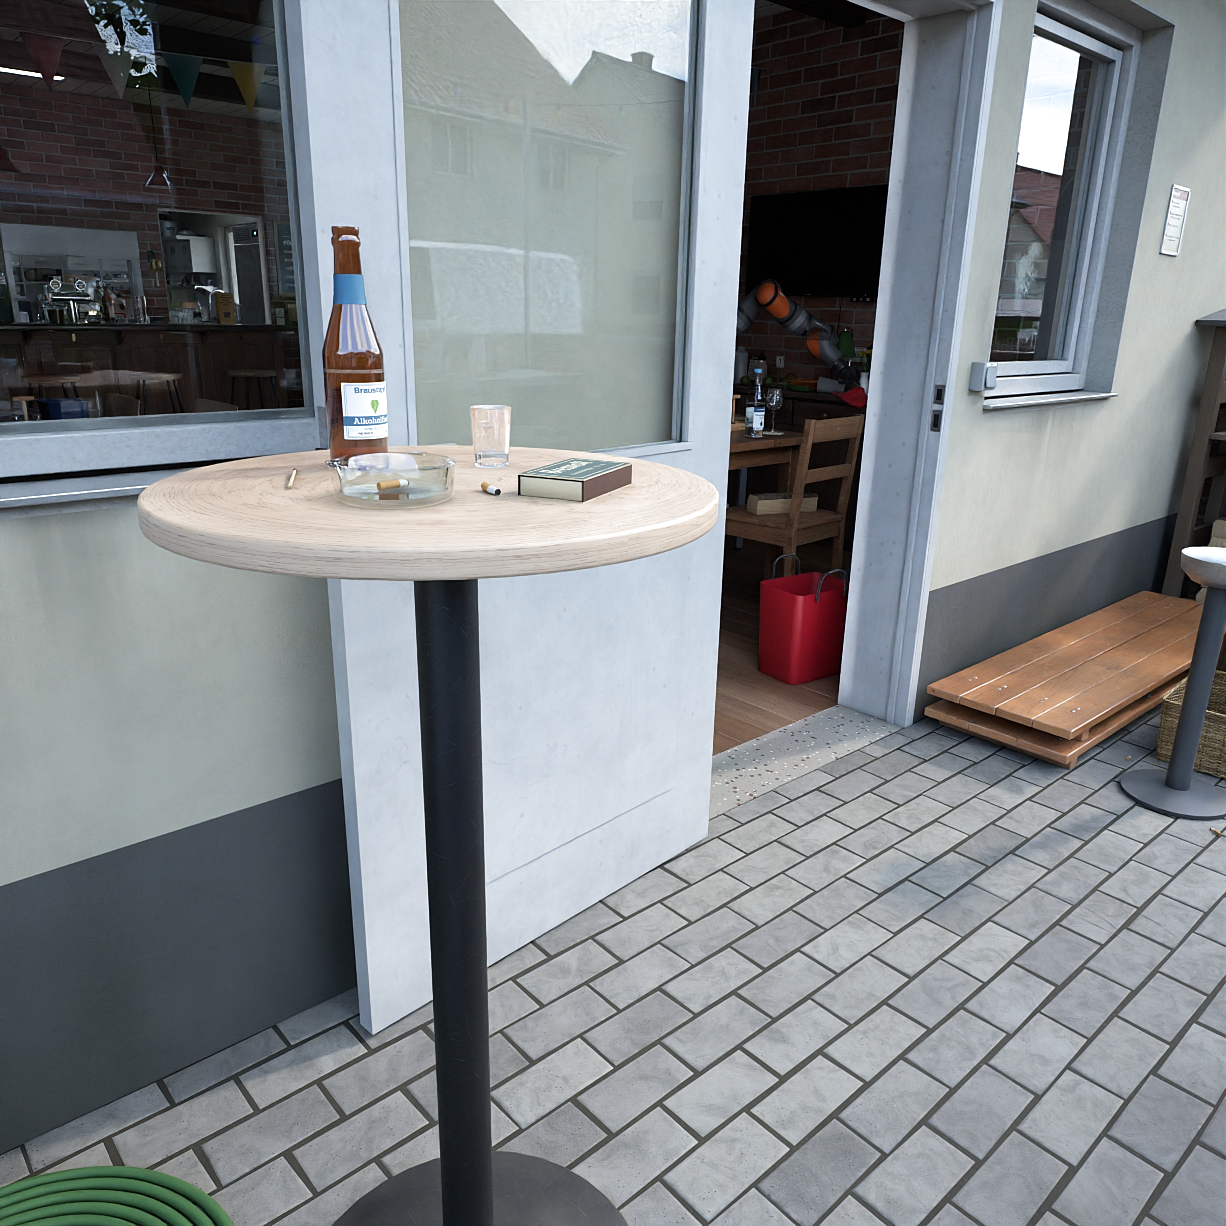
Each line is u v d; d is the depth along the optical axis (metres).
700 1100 1.623
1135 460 3.857
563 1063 1.694
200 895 1.608
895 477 2.953
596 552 0.737
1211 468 4.212
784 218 5.655
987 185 2.667
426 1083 1.645
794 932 2.070
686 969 1.947
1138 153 3.329
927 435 2.847
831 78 5.341
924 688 3.134
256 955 1.708
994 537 3.205
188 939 1.613
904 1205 1.438
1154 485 4.063
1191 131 3.462
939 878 2.279
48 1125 1.530
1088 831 2.504
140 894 1.538
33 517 1.309
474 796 1.026
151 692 1.472
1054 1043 1.767
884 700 3.141
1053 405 3.258
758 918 2.112
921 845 2.420
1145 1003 1.878
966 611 3.200
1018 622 3.492
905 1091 1.651
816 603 3.365
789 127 5.596
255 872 1.666
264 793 1.641
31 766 1.384
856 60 5.207
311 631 1.627
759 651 3.544
